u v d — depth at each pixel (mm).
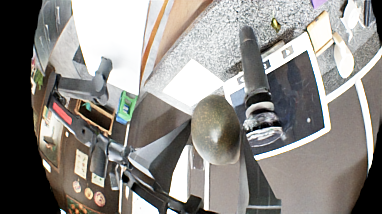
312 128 221
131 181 99
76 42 1339
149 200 93
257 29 302
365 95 193
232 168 624
